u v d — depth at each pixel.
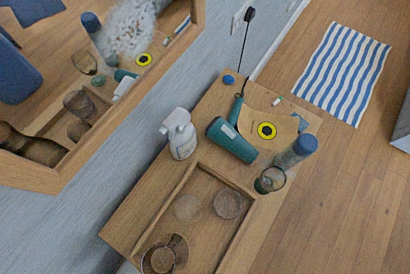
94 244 0.773
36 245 0.489
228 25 0.791
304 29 2.161
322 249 1.428
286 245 1.434
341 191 1.571
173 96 0.701
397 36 2.146
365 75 1.956
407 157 1.676
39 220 0.453
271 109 0.855
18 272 0.483
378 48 2.077
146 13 0.392
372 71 1.974
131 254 0.626
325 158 1.663
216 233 0.678
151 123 0.666
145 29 0.412
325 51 2.053
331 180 1.600
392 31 2.170
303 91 1.882
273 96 0.878
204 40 0.684
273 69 1.971
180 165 0.765
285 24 1.906
